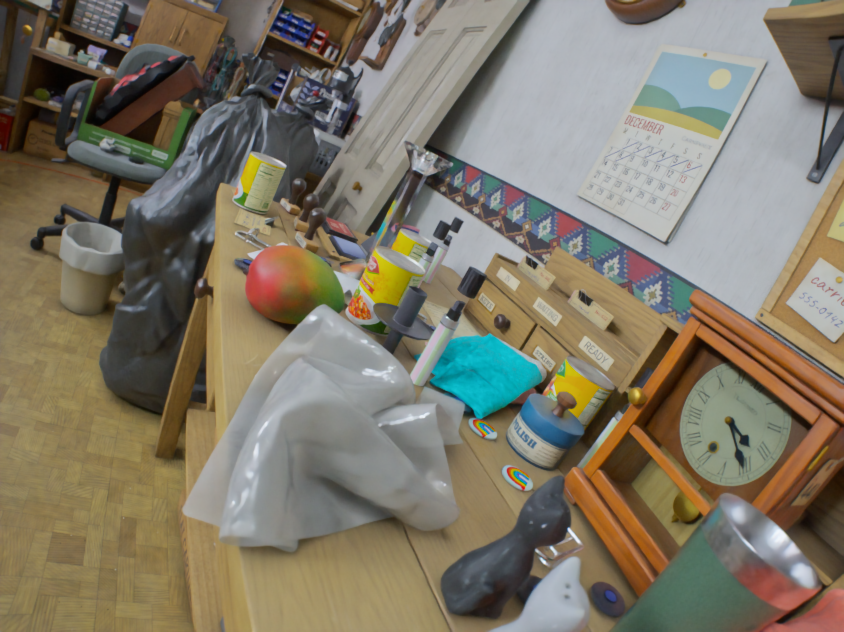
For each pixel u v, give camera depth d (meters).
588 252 0.931
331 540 0.299
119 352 1.186
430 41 1.645
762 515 0.284
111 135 1.660
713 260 0.694
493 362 0.628
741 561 0.226
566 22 1.149
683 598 0.251
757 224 0.635
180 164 1.125
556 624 0.188
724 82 0.712
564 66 1.120
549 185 1.074
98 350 1.389
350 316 0.649
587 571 0.387
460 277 1.258
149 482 1.078
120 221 2.028
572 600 0.195
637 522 0.403
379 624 0.254
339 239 0.954
